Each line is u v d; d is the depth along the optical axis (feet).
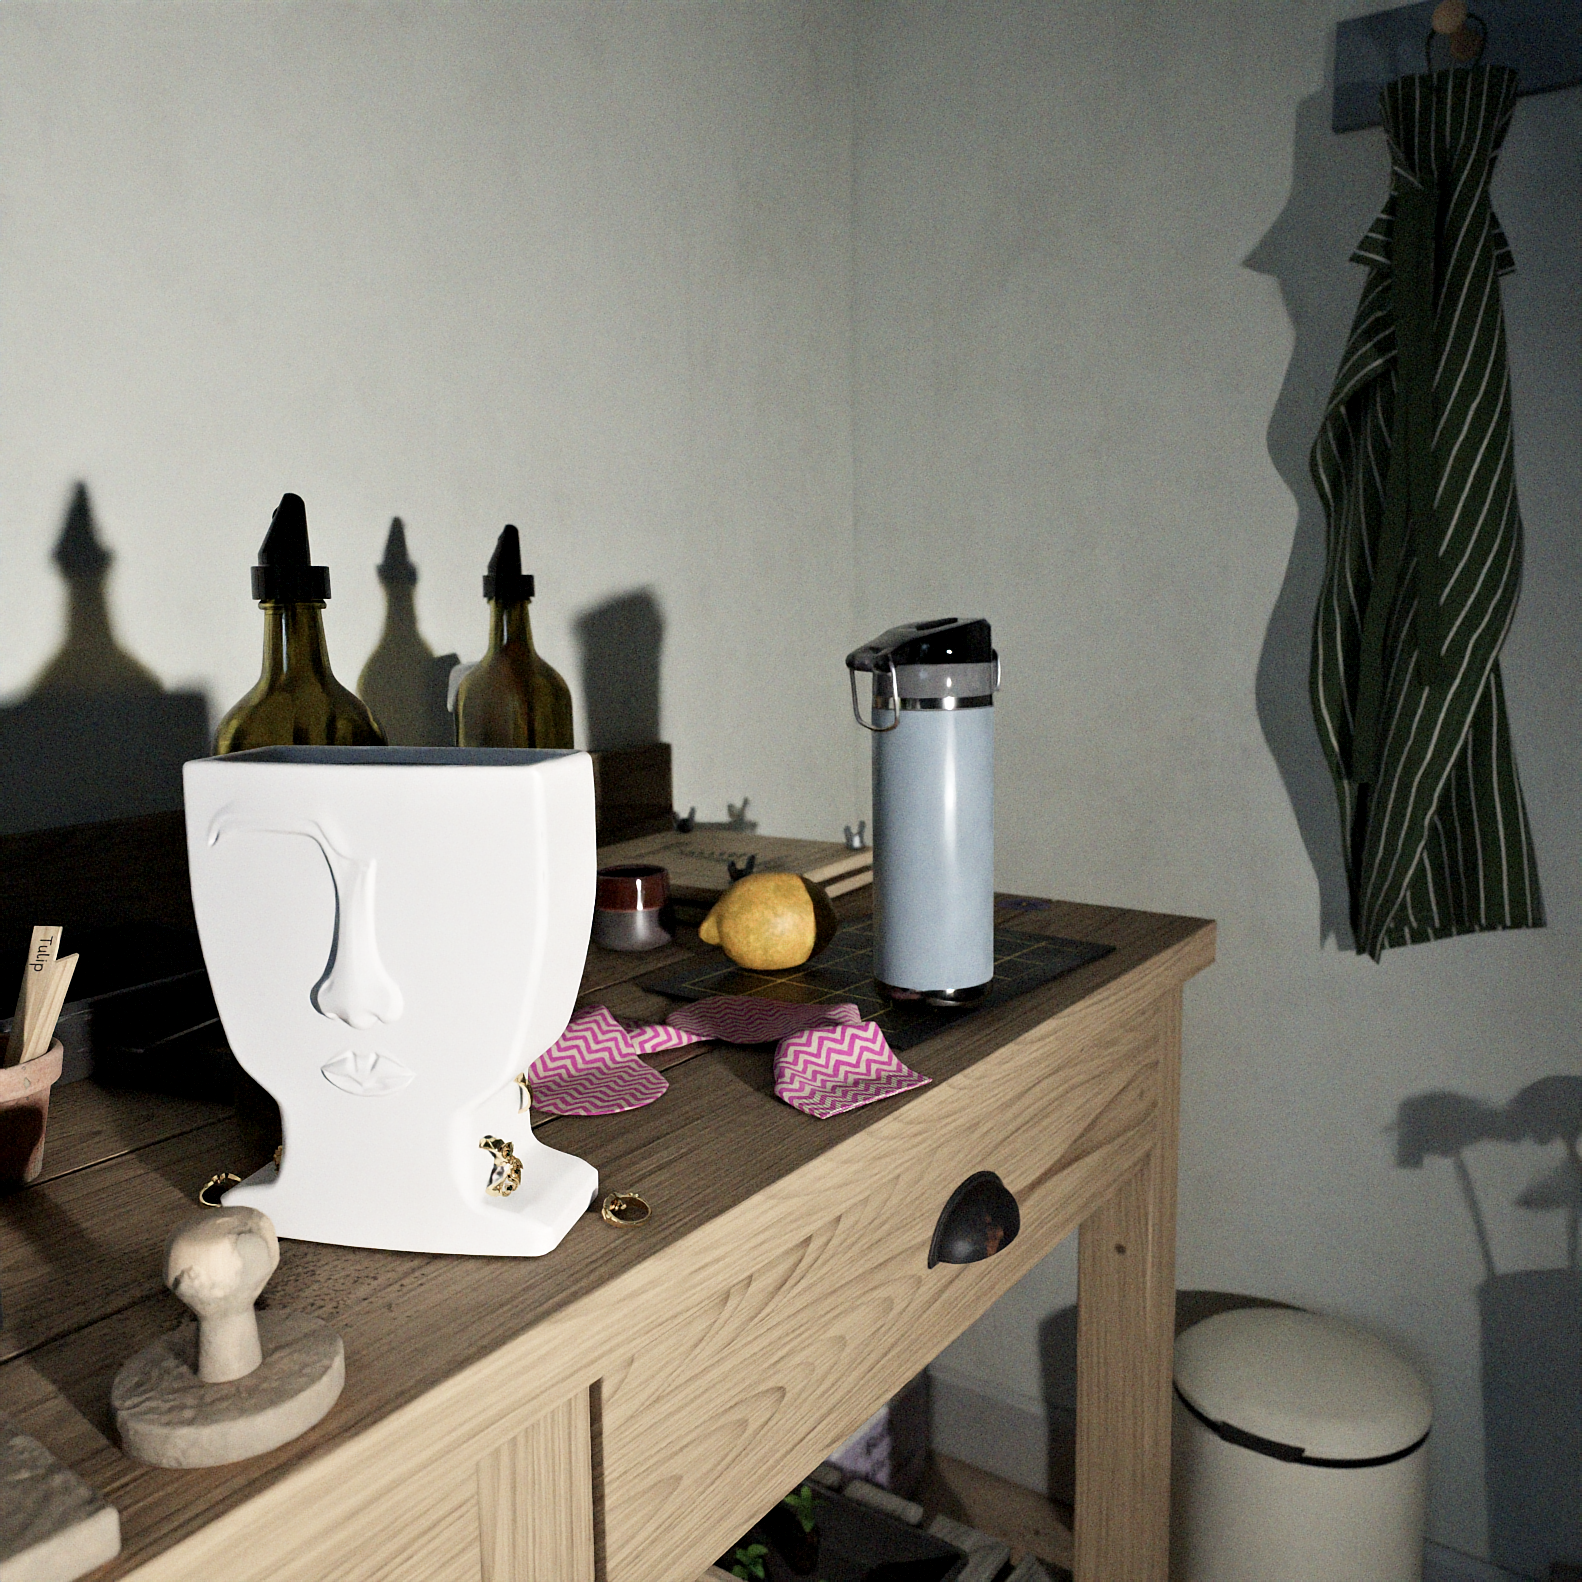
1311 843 4.968
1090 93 5.097
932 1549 4.221
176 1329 1.756
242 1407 1.505
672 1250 1.957
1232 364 4.922
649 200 4.726
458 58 4.027
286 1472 1.466
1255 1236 5.273
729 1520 2.250
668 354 4.863
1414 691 4.362
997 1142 2.971
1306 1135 5.111
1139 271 5.072
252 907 1.922
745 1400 2.262
